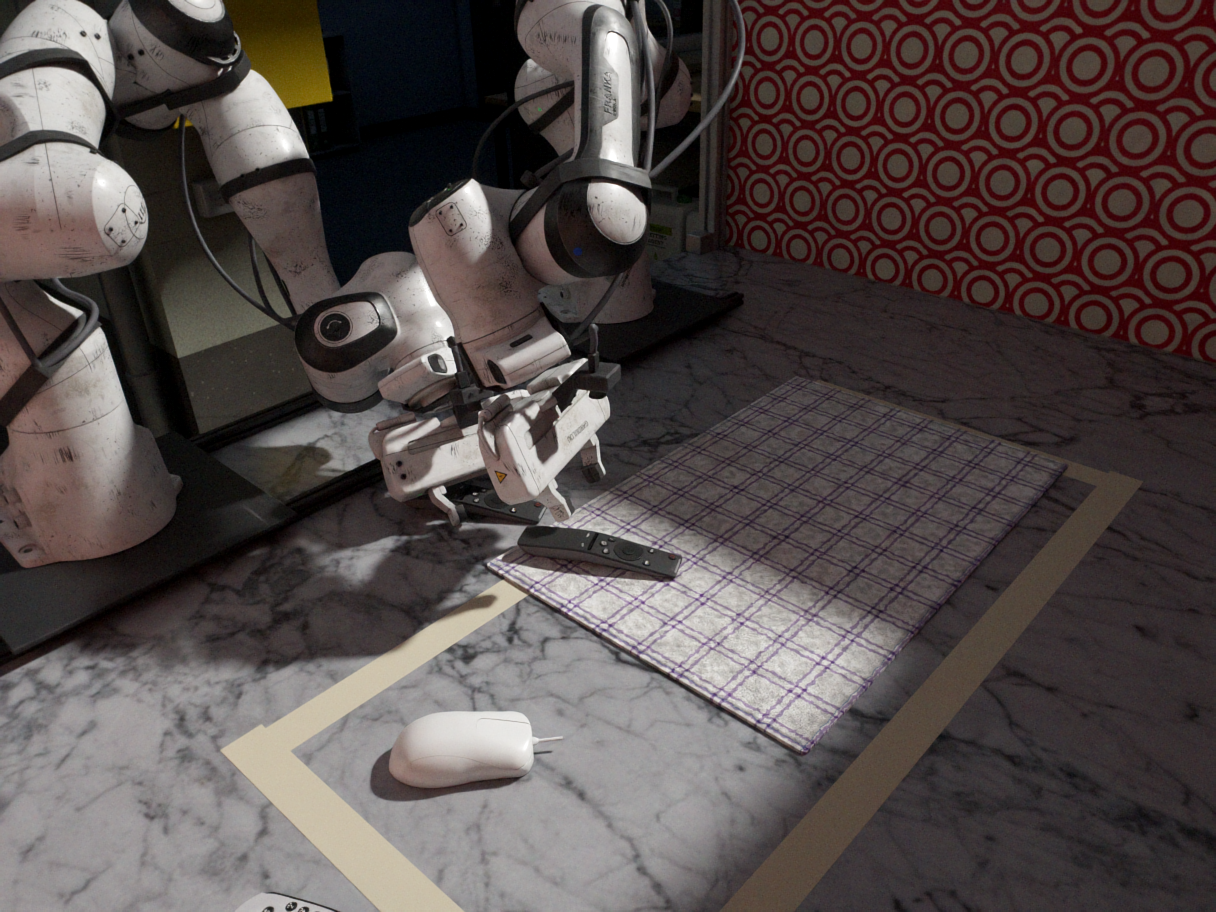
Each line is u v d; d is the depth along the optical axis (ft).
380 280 3.443
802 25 5.185
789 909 2.071
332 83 21.396
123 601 2.942
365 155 21.363
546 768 2.430
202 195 7.796
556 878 2.150
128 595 2.948
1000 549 3.213
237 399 8.828
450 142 22.375
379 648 2.839
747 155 5.766
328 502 3.518
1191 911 2.039
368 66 22.250
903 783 2.364
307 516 3.471
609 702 2.629
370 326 3.341
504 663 2.773
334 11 21.150
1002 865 2.153
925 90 4.872
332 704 2.639
